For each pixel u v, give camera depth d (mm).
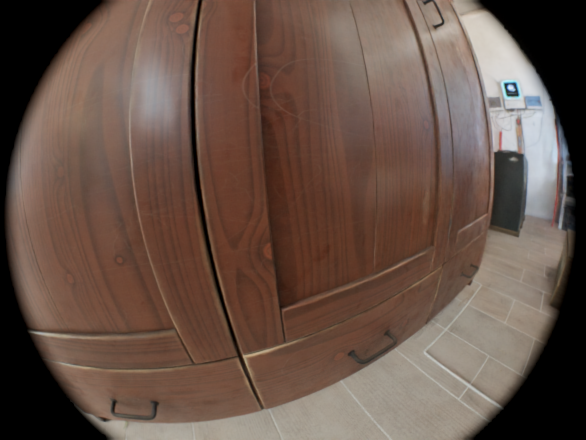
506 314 400
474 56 377
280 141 206
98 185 141
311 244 244
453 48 318
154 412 171
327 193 239
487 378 234
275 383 270
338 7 189
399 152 274
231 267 204
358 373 418
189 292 191
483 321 433
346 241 265
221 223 192
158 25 116
